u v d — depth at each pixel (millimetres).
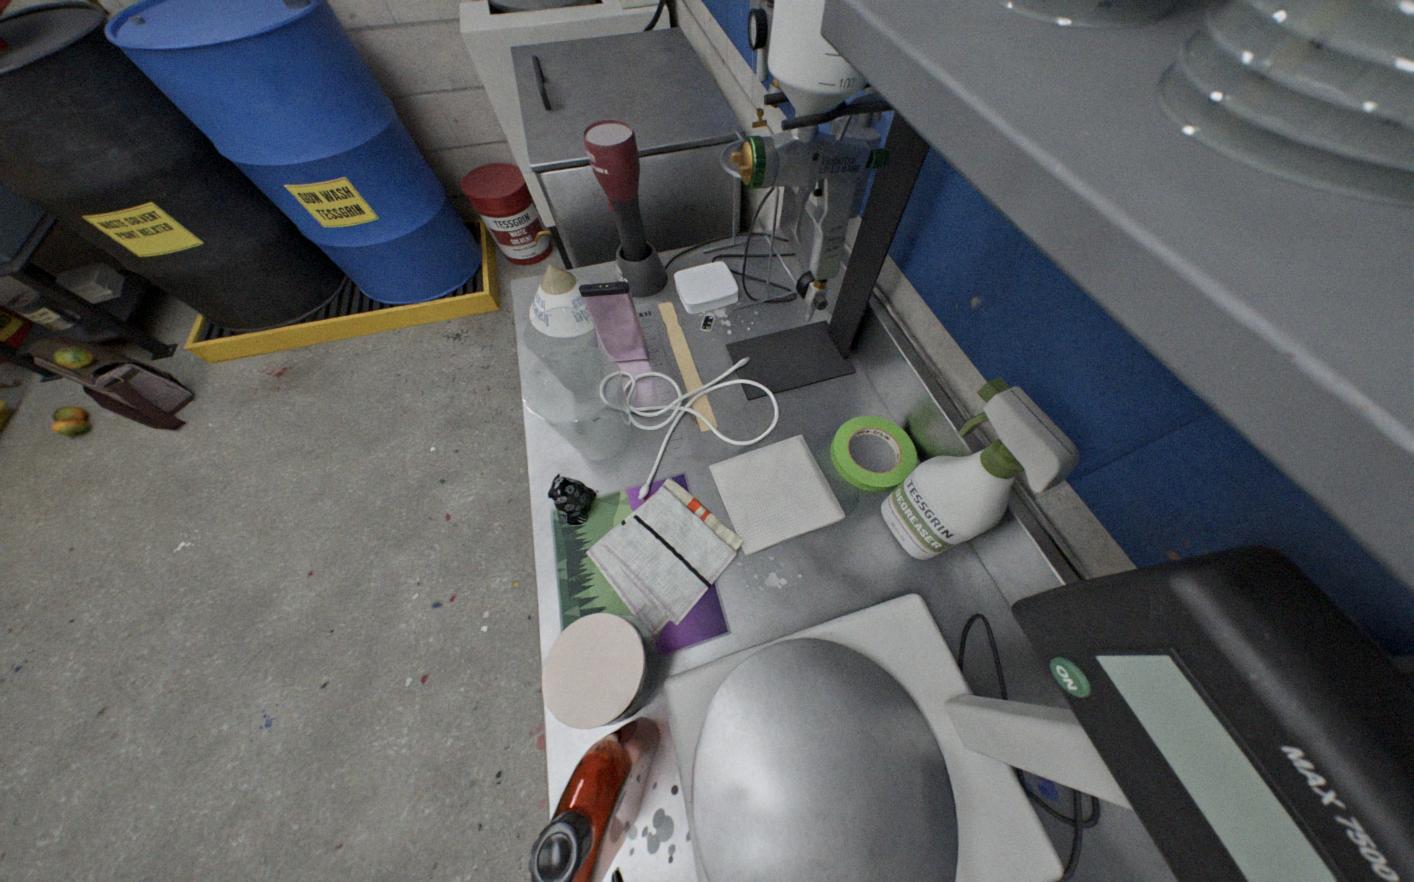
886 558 533
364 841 1115
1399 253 114
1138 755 198
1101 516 397
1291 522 279
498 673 1289
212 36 1205
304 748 1211
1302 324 102
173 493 1590
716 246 840
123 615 1388
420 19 1632
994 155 156
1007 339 441
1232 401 111
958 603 507
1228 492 305
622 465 600
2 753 1216
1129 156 138
